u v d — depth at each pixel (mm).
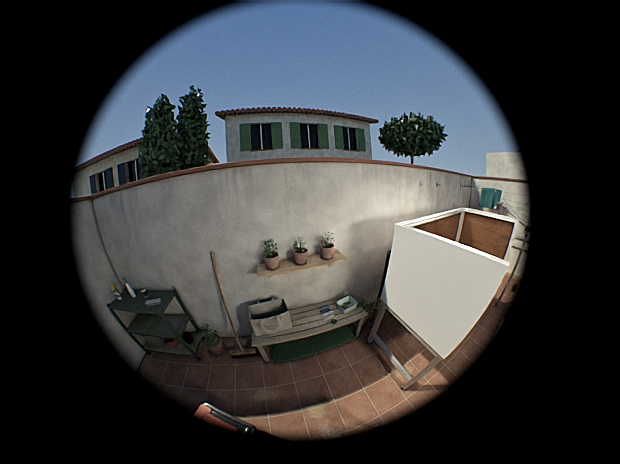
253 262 1261
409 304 771
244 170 1076
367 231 1496
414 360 860
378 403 568
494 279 287
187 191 991
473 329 831
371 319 1488
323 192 1274
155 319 997
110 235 814
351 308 1333
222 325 1340
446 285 528
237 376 913
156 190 909
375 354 1079
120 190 788
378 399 605
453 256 505
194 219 1053
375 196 1424
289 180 1180
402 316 818
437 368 664
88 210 631
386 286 1016
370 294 1786
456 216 1217
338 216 1364
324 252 1240
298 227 1290
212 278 1197
